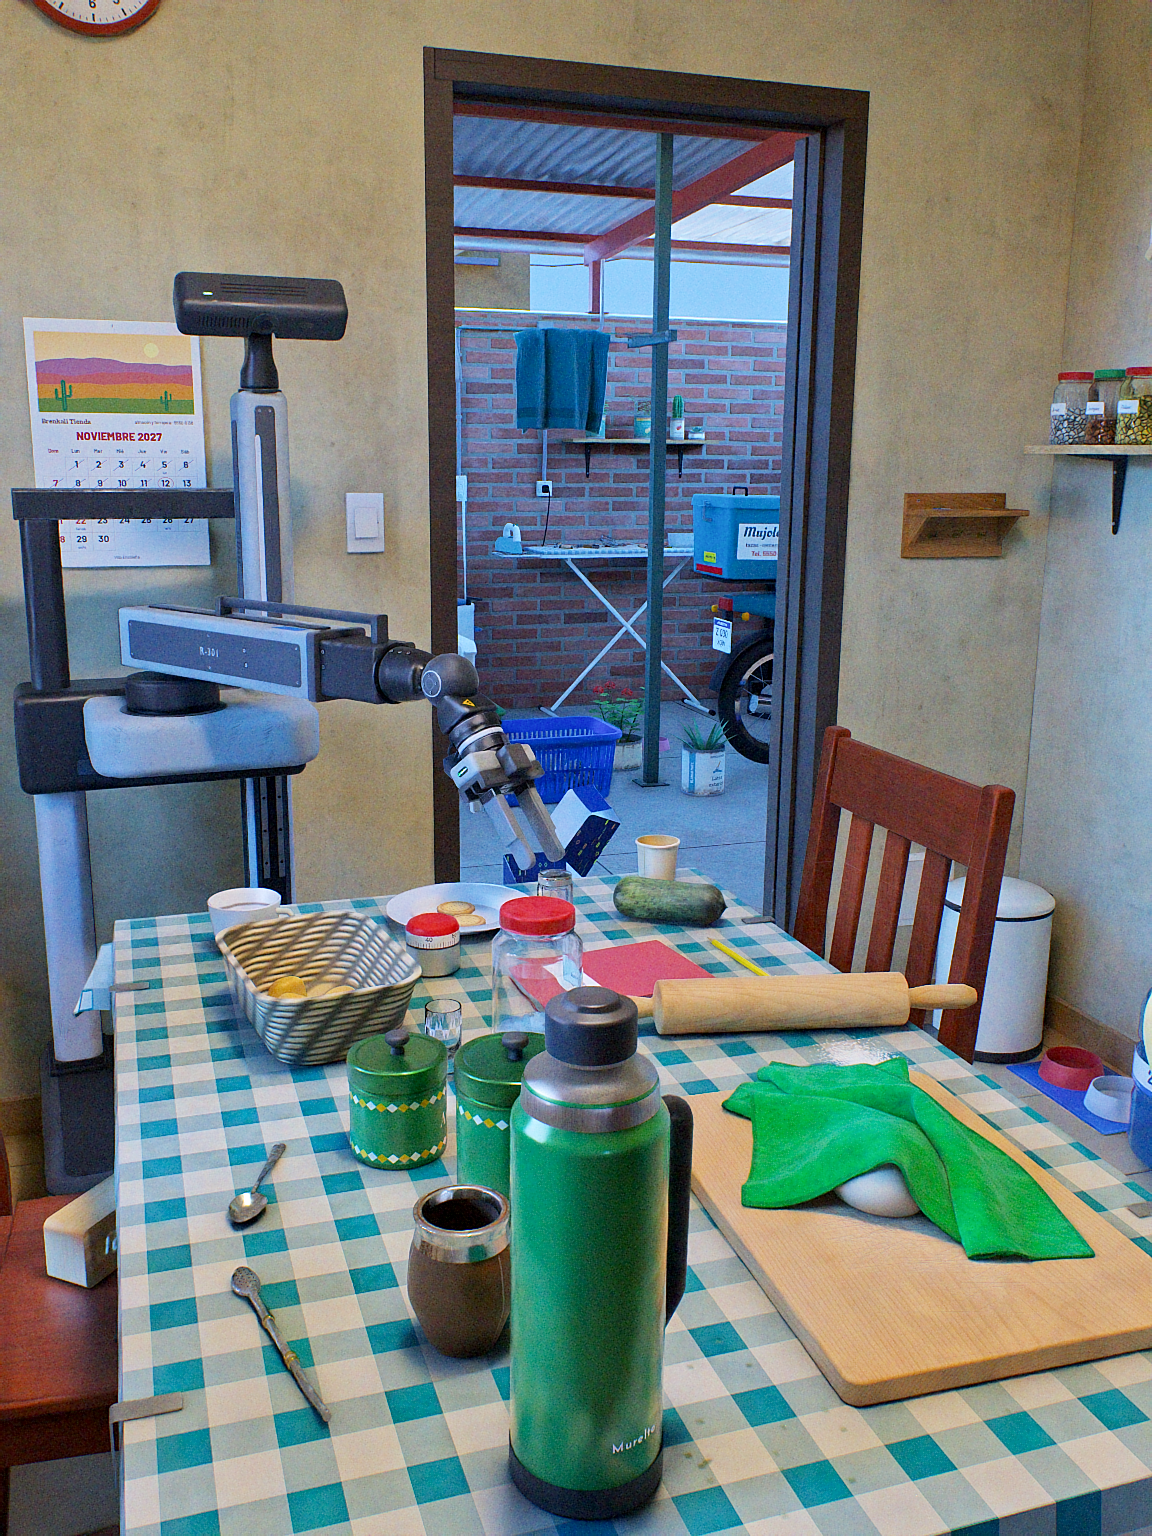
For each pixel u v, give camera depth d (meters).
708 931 1.723
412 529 2.730
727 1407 0.865
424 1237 0.892
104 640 2.591
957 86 2.895
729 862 4.583
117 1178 1.158
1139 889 2.979
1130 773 2.983
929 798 1.628
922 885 1.642
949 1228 1.017
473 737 1.707
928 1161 1.048
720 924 1.748
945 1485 0.801
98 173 2.421
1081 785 3.139
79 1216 1.492
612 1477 0.766
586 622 7.285
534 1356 0.760
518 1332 0.769
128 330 2.483
